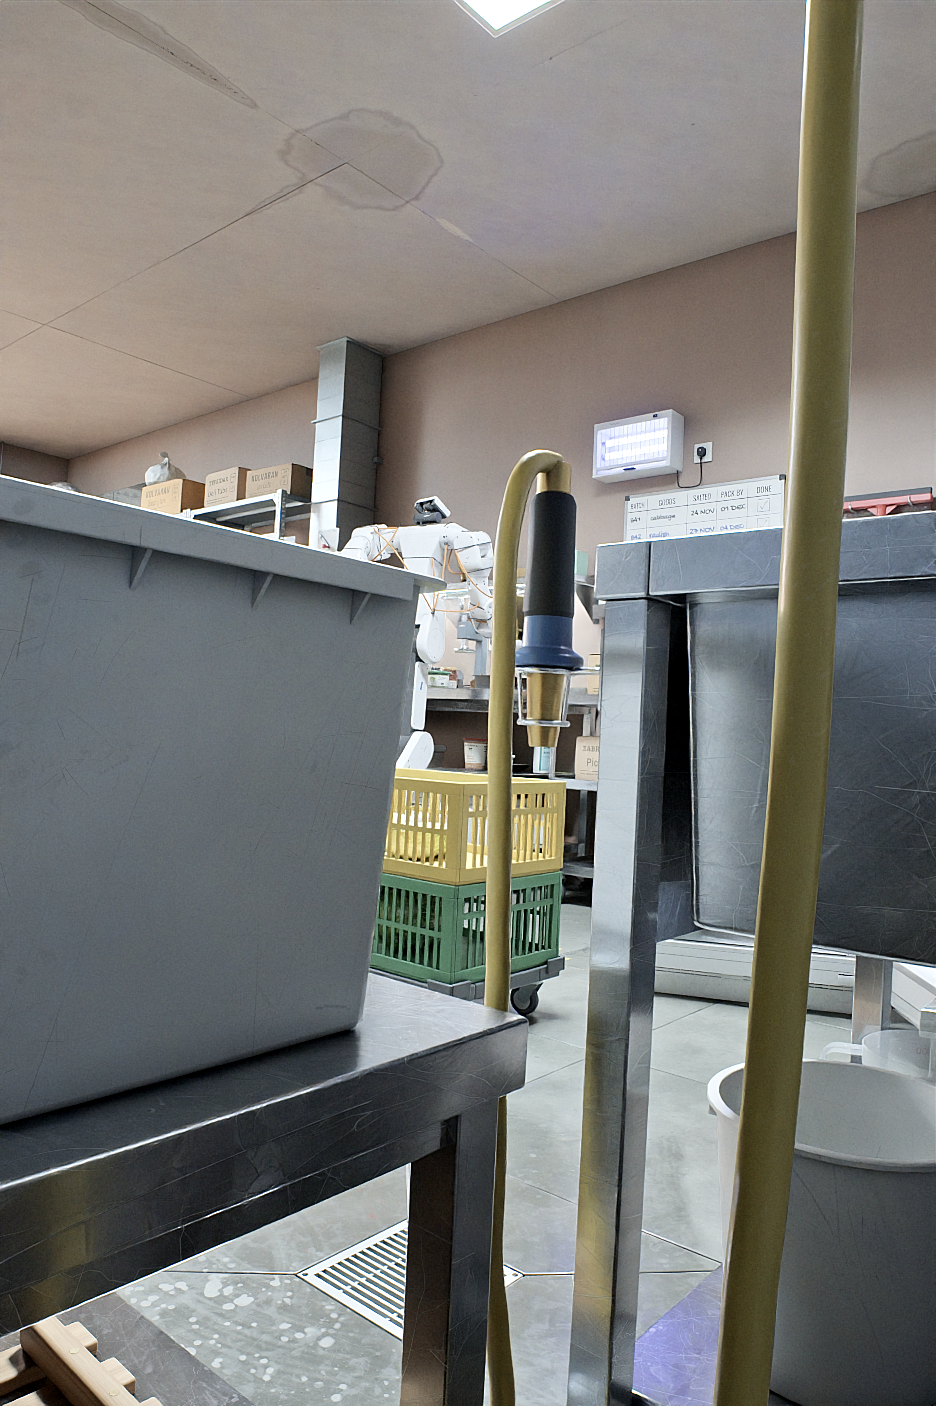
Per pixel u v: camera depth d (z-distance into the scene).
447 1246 0.568
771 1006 0.286
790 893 0.284
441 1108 0.537
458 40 2.868
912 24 2.678
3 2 2.743
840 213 0.278
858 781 0.605
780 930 0.285
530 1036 2.134
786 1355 0.666
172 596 0.439
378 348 5.331
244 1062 0.494
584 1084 0.673
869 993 1.112
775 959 0.286
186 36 2.886
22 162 3.597
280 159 3.543
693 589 0.632
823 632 0.281
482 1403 0.590
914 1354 0.644
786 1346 0.666
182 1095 0.444
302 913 0.516
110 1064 0.431
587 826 4.313
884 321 3.620
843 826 0.611
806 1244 0.654
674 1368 0.701
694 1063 1.995
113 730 0.421
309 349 5.384
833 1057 2.064
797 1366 0.661
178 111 3.266
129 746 0.428
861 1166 0.629
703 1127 1.656
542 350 4.701
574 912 3.705
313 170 3.610
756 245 3.983
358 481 5.301
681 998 2.509
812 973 2.381
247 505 5.621
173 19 2.812
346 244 4.174
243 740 0.477
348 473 5.243
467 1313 0.577
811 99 0.281
